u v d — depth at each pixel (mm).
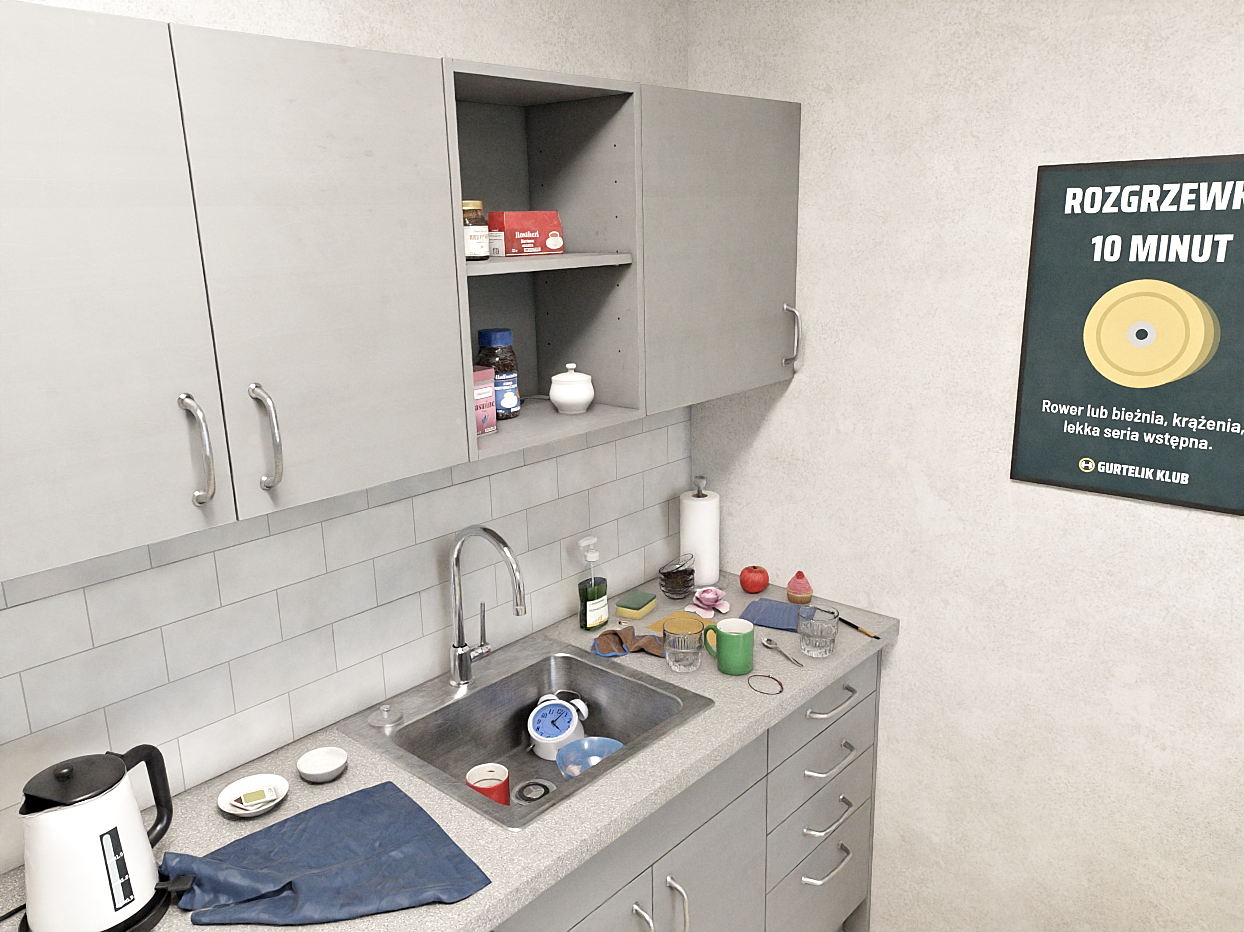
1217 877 1911
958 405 2055
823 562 2365
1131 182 1745
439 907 1354
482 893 1379
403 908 1354
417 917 1336
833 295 2197
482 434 1697
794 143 2153
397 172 1404
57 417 1120
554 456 2182
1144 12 1694
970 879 2277
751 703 1885
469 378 1563
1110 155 1771
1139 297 1773
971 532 2095
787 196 2165
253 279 1267
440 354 1512
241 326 1265
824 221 2174
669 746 1741
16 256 1066
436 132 1443
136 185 1145
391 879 1406
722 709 1865
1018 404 1957
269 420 1274
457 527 2000
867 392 2190
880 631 2192
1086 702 2007
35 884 1266
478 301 1921
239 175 1233
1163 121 1707
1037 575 2018
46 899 1265
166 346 1198
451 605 1944
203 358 1234
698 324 1995
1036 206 1858
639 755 1714
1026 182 1874
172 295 1194
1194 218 1693
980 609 2118
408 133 1408
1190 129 1683
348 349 1388
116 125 1120
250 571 1669
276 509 1343
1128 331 1796
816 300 2228
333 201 1335
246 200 1245
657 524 2508
